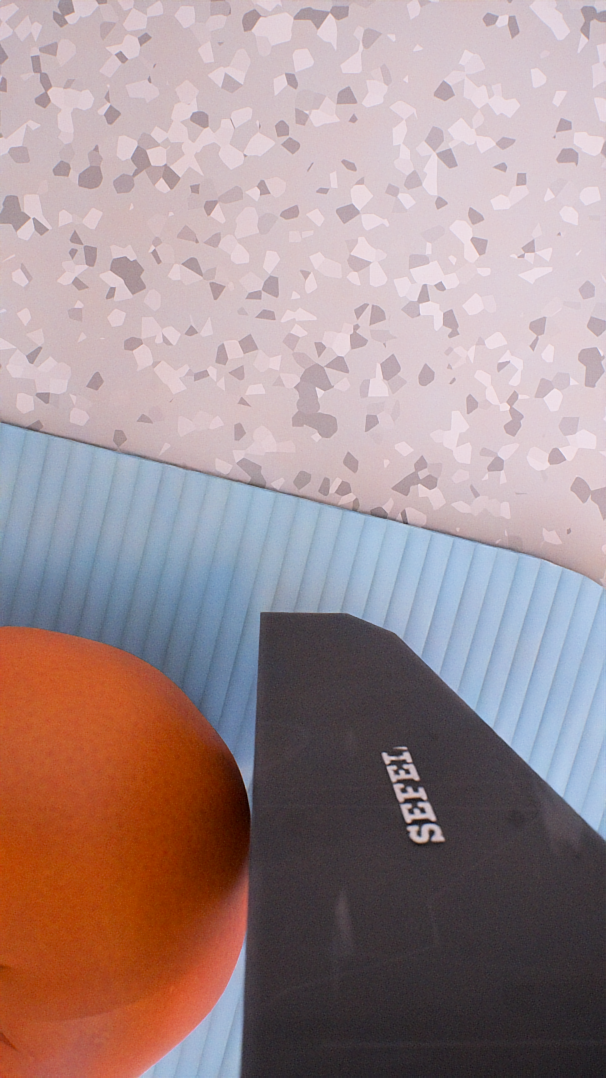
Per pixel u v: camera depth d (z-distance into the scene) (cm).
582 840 6.3
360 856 6.2
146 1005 7.9
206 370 11.0
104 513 10.9
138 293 10.9
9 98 10.5
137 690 8.9
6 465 10.8
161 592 11.0
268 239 10.8
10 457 10.8
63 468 10.8
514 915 5.7
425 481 11.2
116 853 7.8
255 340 11.0
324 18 10.5
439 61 10.6
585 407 11.1
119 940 7.7
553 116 10.7
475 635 11.1
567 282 10.9
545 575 11.1
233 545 10.9
